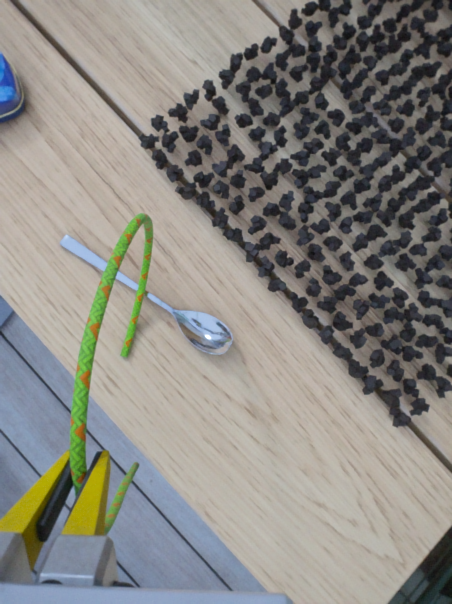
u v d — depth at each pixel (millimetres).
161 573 999
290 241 262
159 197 257
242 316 251
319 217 267
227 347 234
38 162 252
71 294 241
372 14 283
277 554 232
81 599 70
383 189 259
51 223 247
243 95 262
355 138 280
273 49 283
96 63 267
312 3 273
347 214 270
